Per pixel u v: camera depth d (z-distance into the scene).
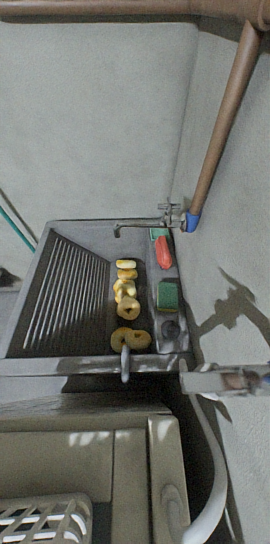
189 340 0.521
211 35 0.348
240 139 0.263
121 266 0.918
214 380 0.129
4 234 0.962
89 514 0.255
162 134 0.588
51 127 0.564
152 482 0.291
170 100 0.517
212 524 0.204
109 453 0.322
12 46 0.426
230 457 0.317
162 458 0.305
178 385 0.719
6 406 0.572
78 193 0.764
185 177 0.548
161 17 0.398
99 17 0.395
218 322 0.350
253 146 0.235
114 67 0.459
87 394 0.974
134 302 0.809
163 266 0.627
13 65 0.452
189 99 0.491
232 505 0.314
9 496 0.294
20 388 1.162
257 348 0.238
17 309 0.577
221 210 0.326
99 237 0.852
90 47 0.431
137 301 0.824
